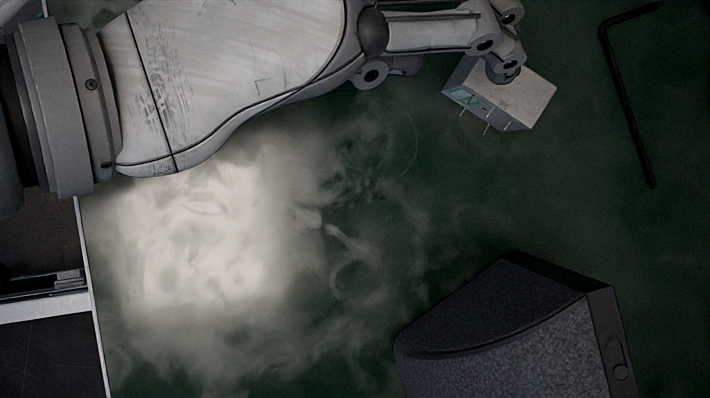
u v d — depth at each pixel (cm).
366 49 29.3
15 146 27.1
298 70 28.7
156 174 30.0
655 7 50.5
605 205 51.3
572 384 37.6
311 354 49.6
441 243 50.2
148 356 48.4
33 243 124.5
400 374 49.4
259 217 48.8
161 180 47.9
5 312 96.6
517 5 34.8
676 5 51.1
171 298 48.4
